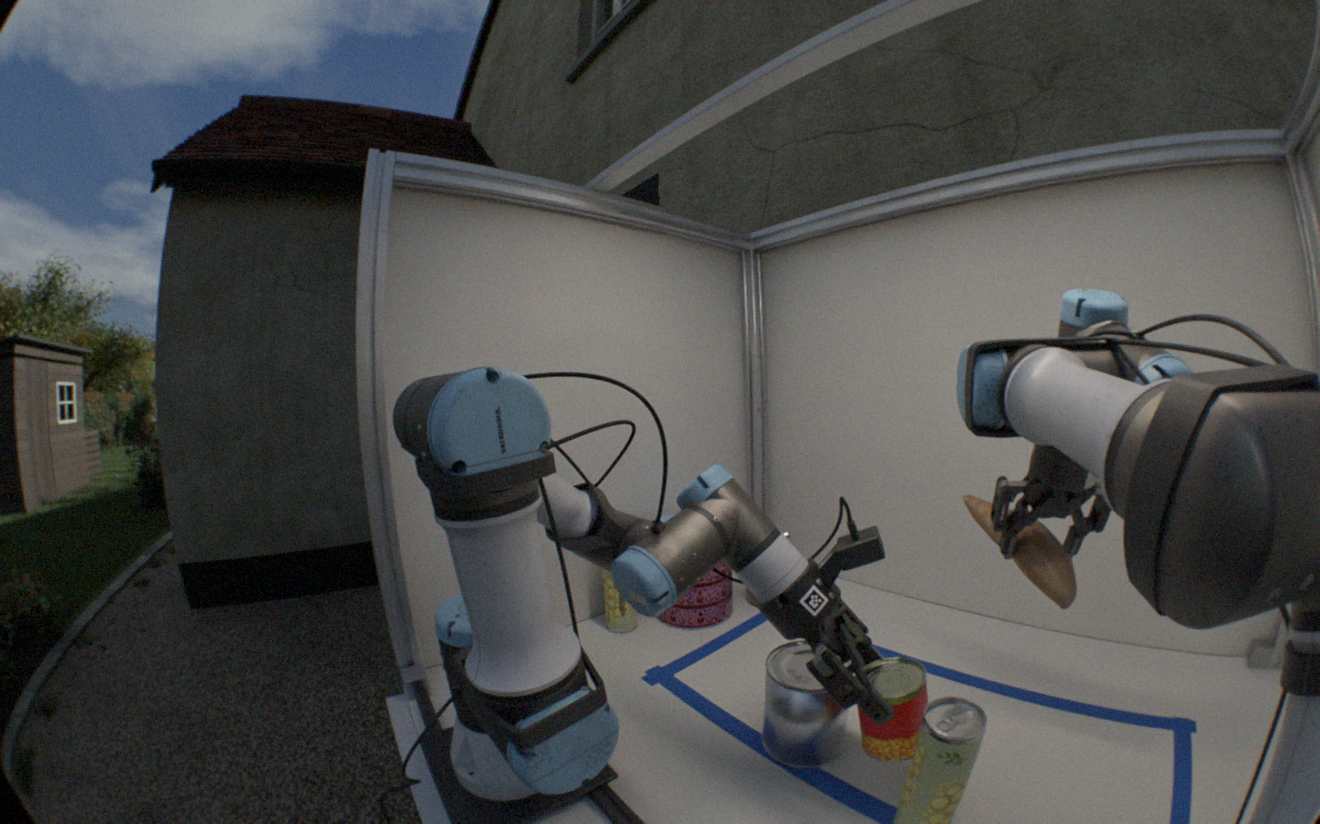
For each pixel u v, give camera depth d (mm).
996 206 628
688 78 1425
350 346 2361
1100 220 496
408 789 969
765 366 1051
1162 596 85
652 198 1621
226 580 1807
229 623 1625
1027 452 620
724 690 569
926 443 764
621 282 834
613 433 827
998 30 648
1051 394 194
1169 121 431
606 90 1868
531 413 262
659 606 345
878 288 822
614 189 1832
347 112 3153
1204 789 148
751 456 1059
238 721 1000
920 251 748
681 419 935
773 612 390
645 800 374
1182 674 334
